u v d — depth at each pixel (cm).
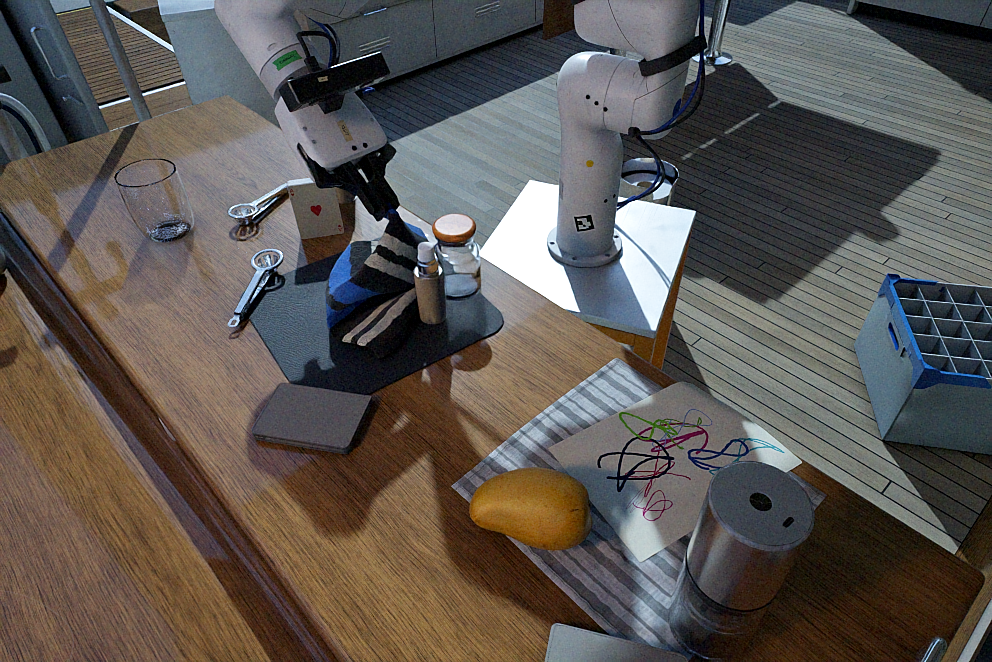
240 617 63.2
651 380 76.0
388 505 64.7
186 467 75.8
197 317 85.5
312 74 70.9
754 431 70.5
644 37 82.2
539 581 58.8
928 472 168.0
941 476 167.1
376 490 66.0
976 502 161.7
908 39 377.1
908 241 239.0
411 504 64.7
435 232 81.0
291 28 77.1
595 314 99.5
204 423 72.7
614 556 60.3
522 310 85.4
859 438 175.9
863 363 192.2
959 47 366.5
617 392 74.7
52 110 279.1
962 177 269.6
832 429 178.2
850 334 204.7
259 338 82.4
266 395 75.5
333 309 79.5
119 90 347.0
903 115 310.2
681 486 65.5
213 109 130.4
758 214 253.6
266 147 118.8
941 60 354.6
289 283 90.0
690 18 81.5
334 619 56.8
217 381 77.2
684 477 66.3
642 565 59.7
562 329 82.6
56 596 65.2
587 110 91.7
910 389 162.6
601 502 64.3
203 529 70.0
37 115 261.1
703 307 215.1
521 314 84.8
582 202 101.6
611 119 90.7
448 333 82.2
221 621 62.9
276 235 98.7
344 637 55.6
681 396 74.1
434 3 339.5
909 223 247.1
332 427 70.5
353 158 78.1
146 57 379.5
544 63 365.4
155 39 400.2
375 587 58.7
